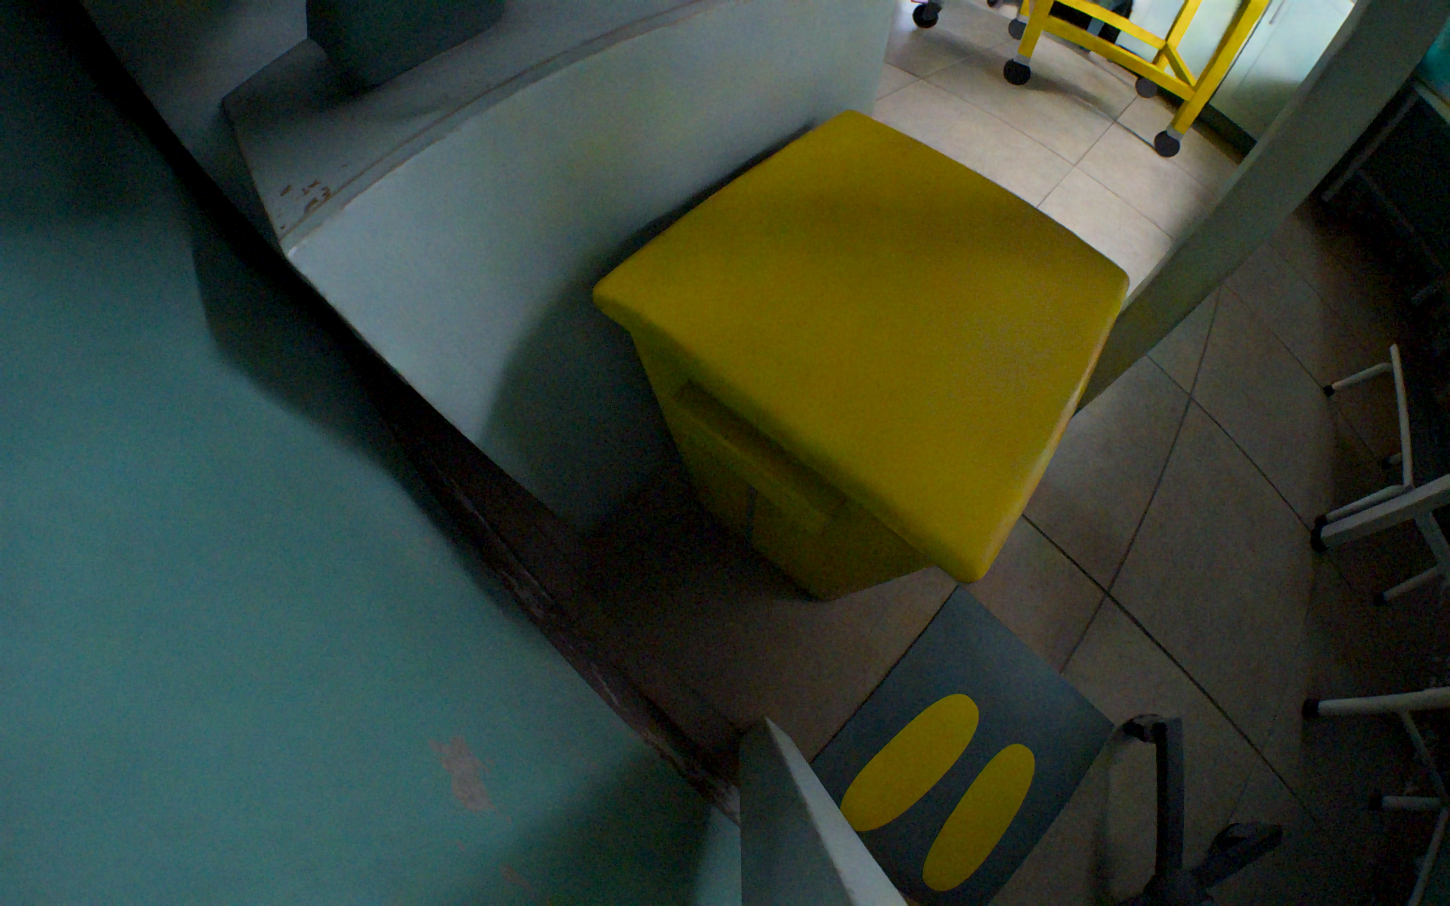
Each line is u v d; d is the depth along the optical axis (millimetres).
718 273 250
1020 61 894
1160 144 880
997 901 405
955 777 458
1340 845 346
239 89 222
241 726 76
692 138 262
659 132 241
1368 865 311
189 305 176
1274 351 687
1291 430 622
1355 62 89
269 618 114
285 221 144
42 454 53
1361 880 304
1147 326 322
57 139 77
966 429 219
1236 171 207
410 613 211
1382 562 523
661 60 204
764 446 244
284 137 173
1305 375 671
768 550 493
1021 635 517
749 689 501
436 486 469
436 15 165
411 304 201
